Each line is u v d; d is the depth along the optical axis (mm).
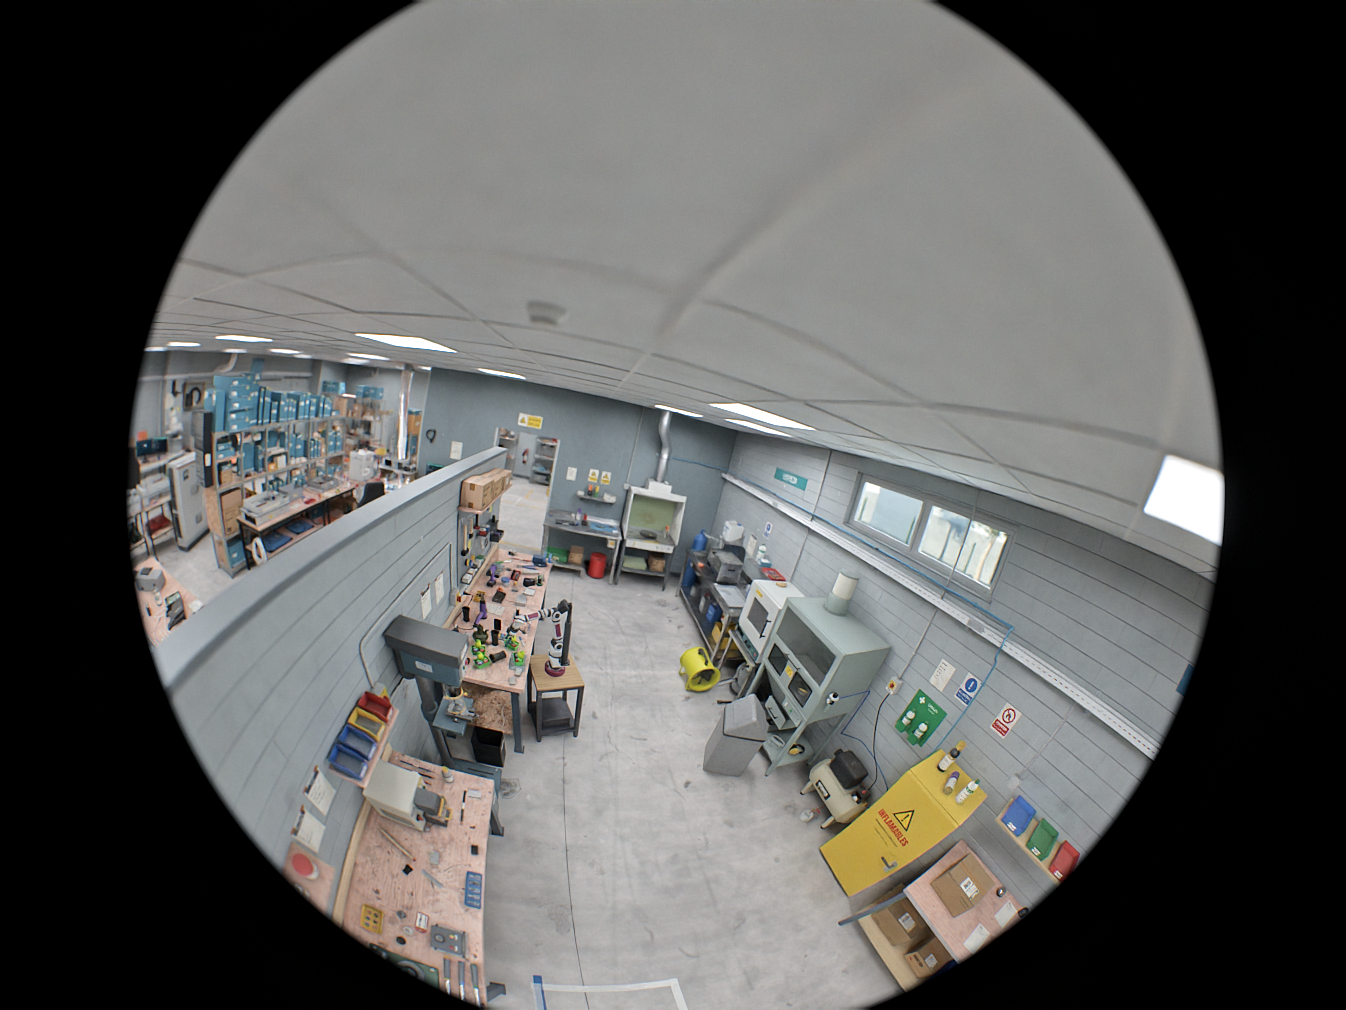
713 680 3478
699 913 913
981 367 325
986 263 149
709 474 6189
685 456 6012
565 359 1618
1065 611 876
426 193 201
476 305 715
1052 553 1064
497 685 1826
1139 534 356
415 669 1236
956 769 1106
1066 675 713
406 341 1478
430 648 1220
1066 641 805
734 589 4425
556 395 5275
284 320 674
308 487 3168
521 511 7735
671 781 2155
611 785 1989
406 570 1460
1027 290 140
